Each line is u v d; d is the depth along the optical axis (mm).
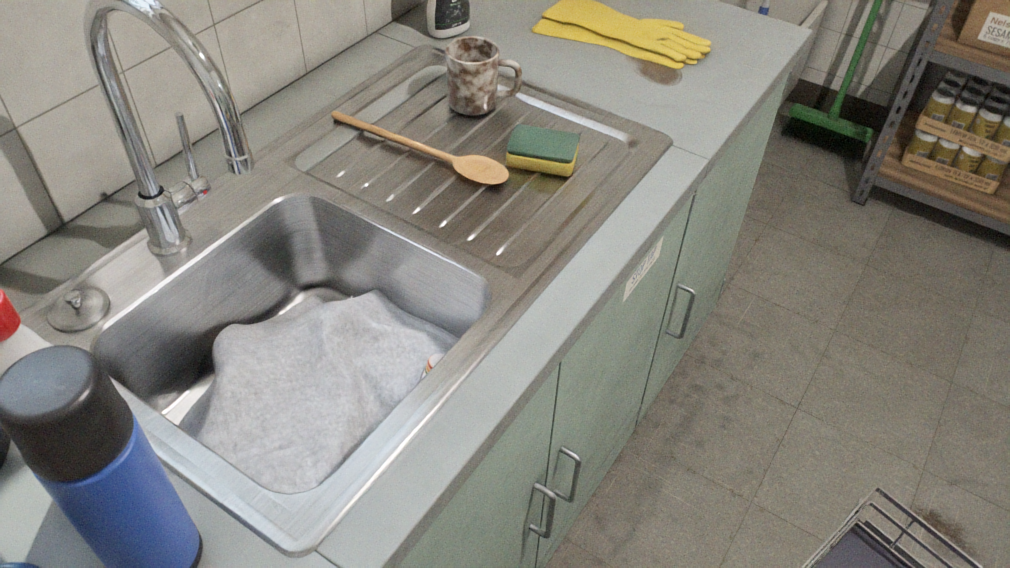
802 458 1790
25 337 592
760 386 1931
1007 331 2079
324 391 982
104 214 1025
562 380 1031
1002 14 1953
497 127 1191
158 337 964
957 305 2141
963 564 1620
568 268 978
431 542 853
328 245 1113
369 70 1288
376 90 1242
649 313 1324
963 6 2198
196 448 782
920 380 1956
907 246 2303
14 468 763
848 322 2086
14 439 511
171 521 638
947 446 1822
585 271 975
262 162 1107
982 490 1743
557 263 978
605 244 1011
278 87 1235
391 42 1353
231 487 754
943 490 1741
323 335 1011
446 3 1322
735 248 2277
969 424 1867
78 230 1003
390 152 1141
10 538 713
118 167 1045
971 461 1795
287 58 1226
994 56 2004
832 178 2520
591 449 1391
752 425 1850
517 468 1025
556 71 1301
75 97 950
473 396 839
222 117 719
